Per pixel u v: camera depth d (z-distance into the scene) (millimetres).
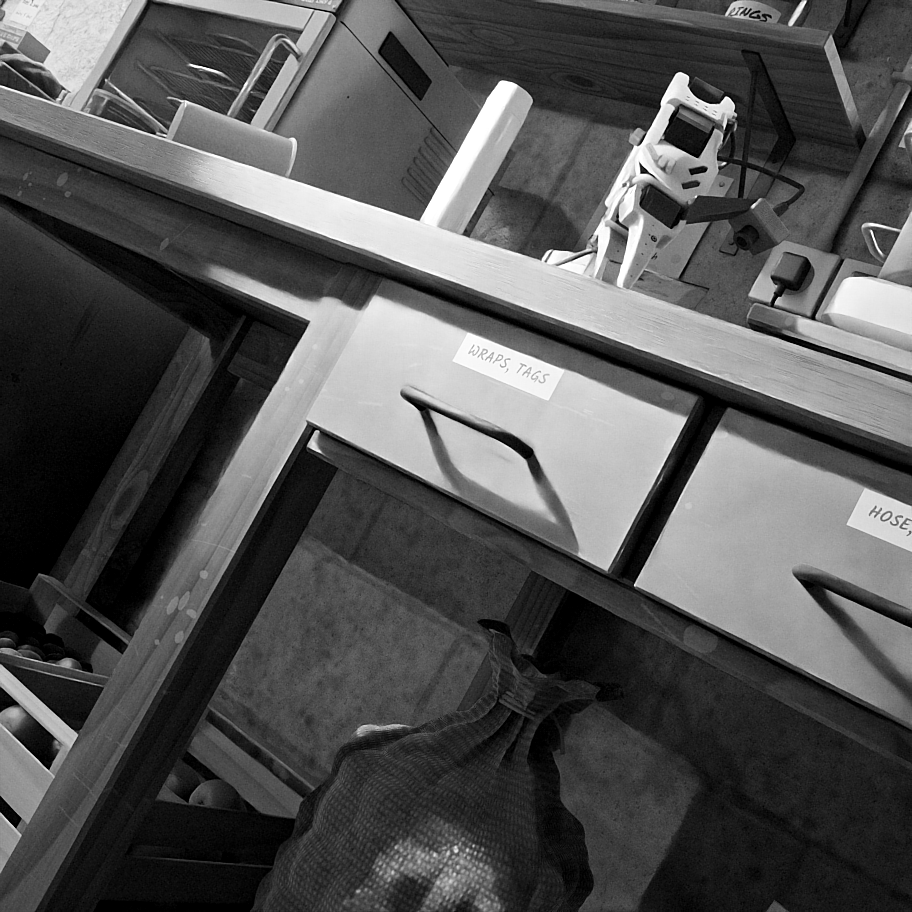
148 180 1080
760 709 1277
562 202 1652
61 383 1787
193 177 1023
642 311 751
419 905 897
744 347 707
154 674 900
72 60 2403
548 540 757
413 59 1387
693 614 693
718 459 719
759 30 1319
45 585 1618
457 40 1748
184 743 931
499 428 764
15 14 2579
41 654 1453
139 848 1110
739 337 711
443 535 1558
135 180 1118
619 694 1009
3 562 1824
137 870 1067
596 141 1660
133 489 1748
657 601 728
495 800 941
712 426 748
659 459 738
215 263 1044
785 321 1016
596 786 1338
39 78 1626
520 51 1672
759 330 1043
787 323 1015
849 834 1190
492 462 799
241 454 934
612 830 1311
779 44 1308
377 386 872
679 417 742
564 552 750
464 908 890
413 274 869
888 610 604
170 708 904
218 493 932
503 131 919
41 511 1844
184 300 1676
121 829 911
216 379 1763
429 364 855
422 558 1562
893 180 1415
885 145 1436
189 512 1800
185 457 1772
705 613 689
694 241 1517
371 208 903
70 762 911
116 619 1798
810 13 1557
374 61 1346
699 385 739
